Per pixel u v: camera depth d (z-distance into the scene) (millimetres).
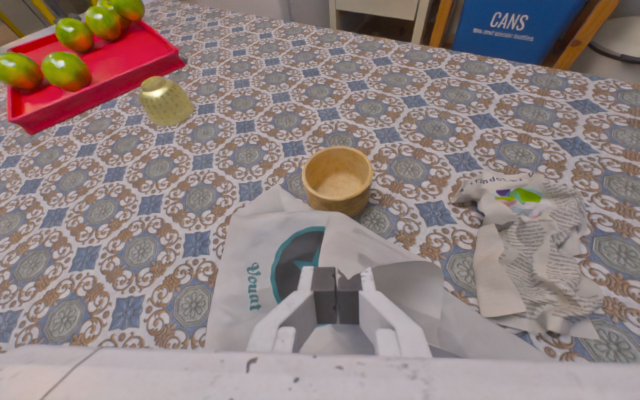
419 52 403
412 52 405
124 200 289
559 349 165
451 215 230
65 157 350
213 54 487
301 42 473
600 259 194
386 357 57
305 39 478
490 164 259
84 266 244
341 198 201
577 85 313
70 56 396
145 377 56
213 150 322
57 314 219
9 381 58
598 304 156
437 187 250
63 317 217
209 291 215
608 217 212
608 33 726
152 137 354
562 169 245
